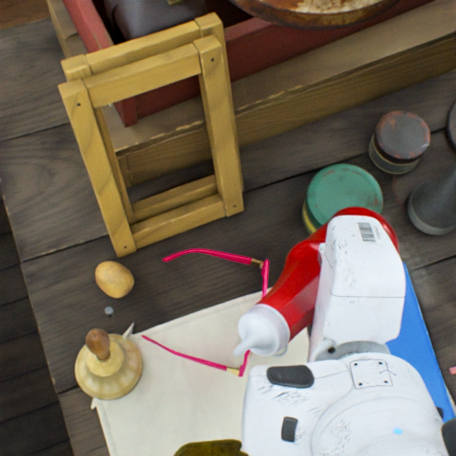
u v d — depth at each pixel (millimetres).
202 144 1026
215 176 1032
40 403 1709
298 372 523
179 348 974
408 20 1042
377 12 917
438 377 967
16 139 1075
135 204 1013
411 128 1050
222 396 954
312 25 906
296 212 1052
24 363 1740
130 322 985
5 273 1816
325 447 493
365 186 1002
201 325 986
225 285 1009
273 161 1079
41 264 1009
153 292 1001
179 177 1064
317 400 506
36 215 1034
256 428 526
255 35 921
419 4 1043
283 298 634
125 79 829
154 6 867
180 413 945
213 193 1035
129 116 943
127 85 835
